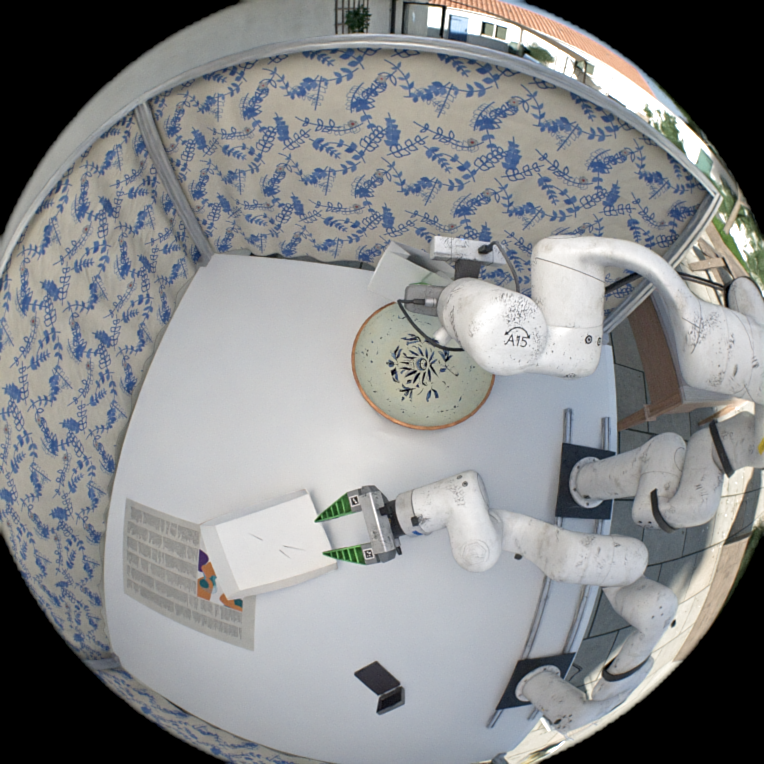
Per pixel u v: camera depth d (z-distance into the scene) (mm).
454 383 758
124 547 587
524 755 658
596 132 344
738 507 1326
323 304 845
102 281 533
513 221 632
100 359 584
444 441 722
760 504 1201
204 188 667
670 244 476
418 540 643
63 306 421
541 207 566
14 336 267
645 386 1758
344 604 587
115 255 537
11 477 246
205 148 548
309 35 1093
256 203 720
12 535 170
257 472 686
